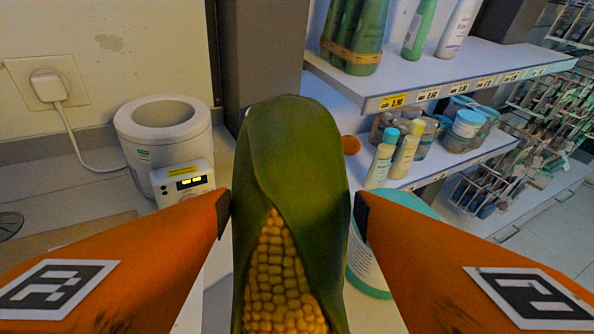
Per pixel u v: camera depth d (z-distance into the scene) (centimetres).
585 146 260.8
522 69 67.3
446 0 77.3
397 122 76.5
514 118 150.4
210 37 52.5
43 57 42.3
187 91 56.9
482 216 122.4
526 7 79.7
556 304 5.5
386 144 65.7
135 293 6.0
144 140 37.0
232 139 60.3
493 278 6.3
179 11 48.2
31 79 41.4
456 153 87.1
